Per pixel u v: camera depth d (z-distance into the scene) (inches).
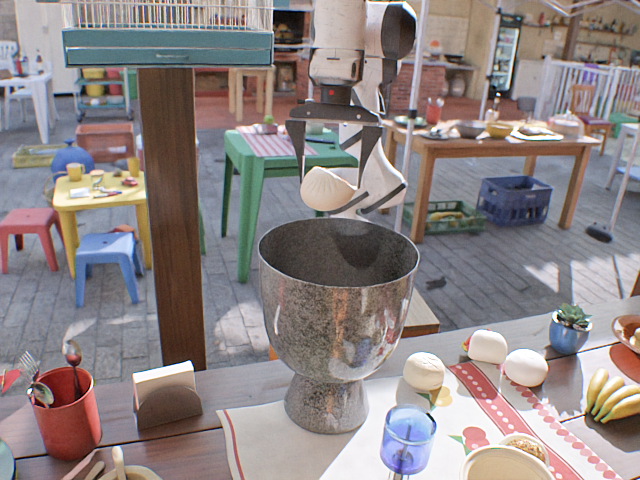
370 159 52.02
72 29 30.77
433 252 137.71
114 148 193.04
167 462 34.33
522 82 412.99
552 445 37.60
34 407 31.72
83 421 33.09
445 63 294.41
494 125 142.03
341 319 30.98
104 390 40.30
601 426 39.62
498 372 45.62
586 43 437.54
